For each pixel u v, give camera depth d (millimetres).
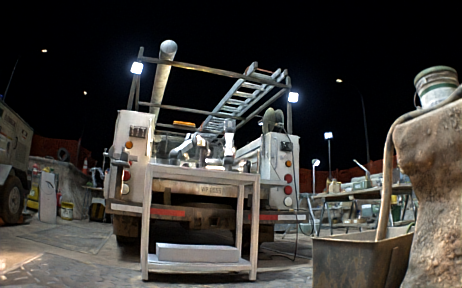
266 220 2539
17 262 1150
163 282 1587
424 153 753
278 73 3239
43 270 1142
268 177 2938
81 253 1969
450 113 642
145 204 1643
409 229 1344
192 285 1598
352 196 3718
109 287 1234
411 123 836
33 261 1231
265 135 3156
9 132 2389
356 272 960
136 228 2800
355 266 976
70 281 1125
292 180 2988
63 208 4511
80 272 1369
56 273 1174
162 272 1876
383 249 906
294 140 3121
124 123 2520
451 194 643
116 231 2712
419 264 687
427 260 653
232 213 2574
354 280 957
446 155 653
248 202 2808
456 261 551
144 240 1583
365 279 896
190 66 2944
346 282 1001
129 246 2960
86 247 2293
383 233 925
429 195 756
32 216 3507
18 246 1479
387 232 1524
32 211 4281
